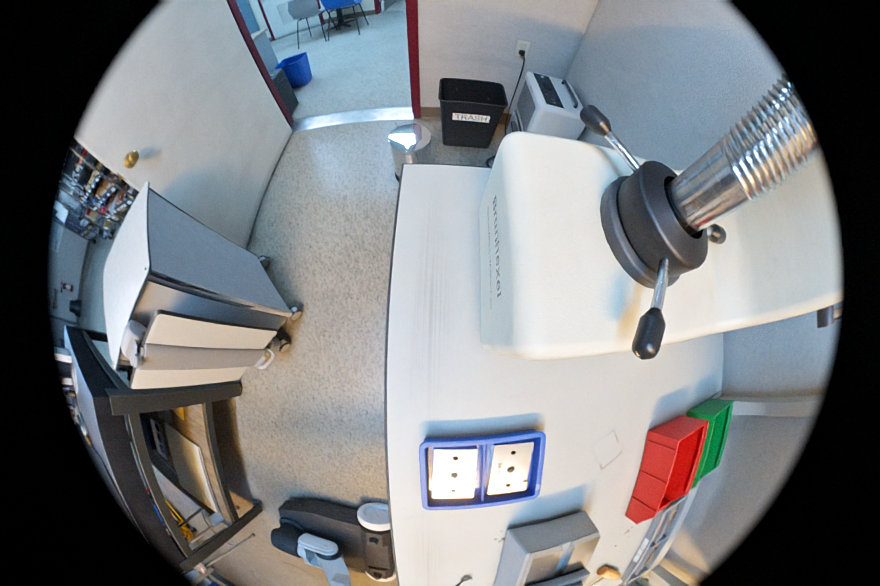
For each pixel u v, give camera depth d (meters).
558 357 0.145
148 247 0.276
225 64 0.534
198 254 0.536
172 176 0.516
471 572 0.187
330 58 1.719
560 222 0.159
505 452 0.238
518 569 0.147
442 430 0.258
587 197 0.164
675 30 0.209
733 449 0.167
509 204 0.177
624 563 0.158
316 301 1.132
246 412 0.948
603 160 0.174
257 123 0.994
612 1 0.371
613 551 0.180
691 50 0.205
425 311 0.292
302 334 1.087
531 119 0.946
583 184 0.167
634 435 0.255
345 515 0.758
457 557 0.199
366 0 1.857
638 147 0.613
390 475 0.239
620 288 0.147
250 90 0.814
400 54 1.713
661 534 0.158
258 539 0.649
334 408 1.010
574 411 0.267
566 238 0.156
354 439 0.976
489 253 0.242
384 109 1.461
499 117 1.116
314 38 1.940
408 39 0.882
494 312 0.213
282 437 0.938
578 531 0.170
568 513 0.222
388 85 1.553
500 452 0.238
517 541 0.181
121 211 0.986
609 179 0.169
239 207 1.045
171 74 0.259
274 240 1.199
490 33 0.805
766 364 0.160
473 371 0.278
